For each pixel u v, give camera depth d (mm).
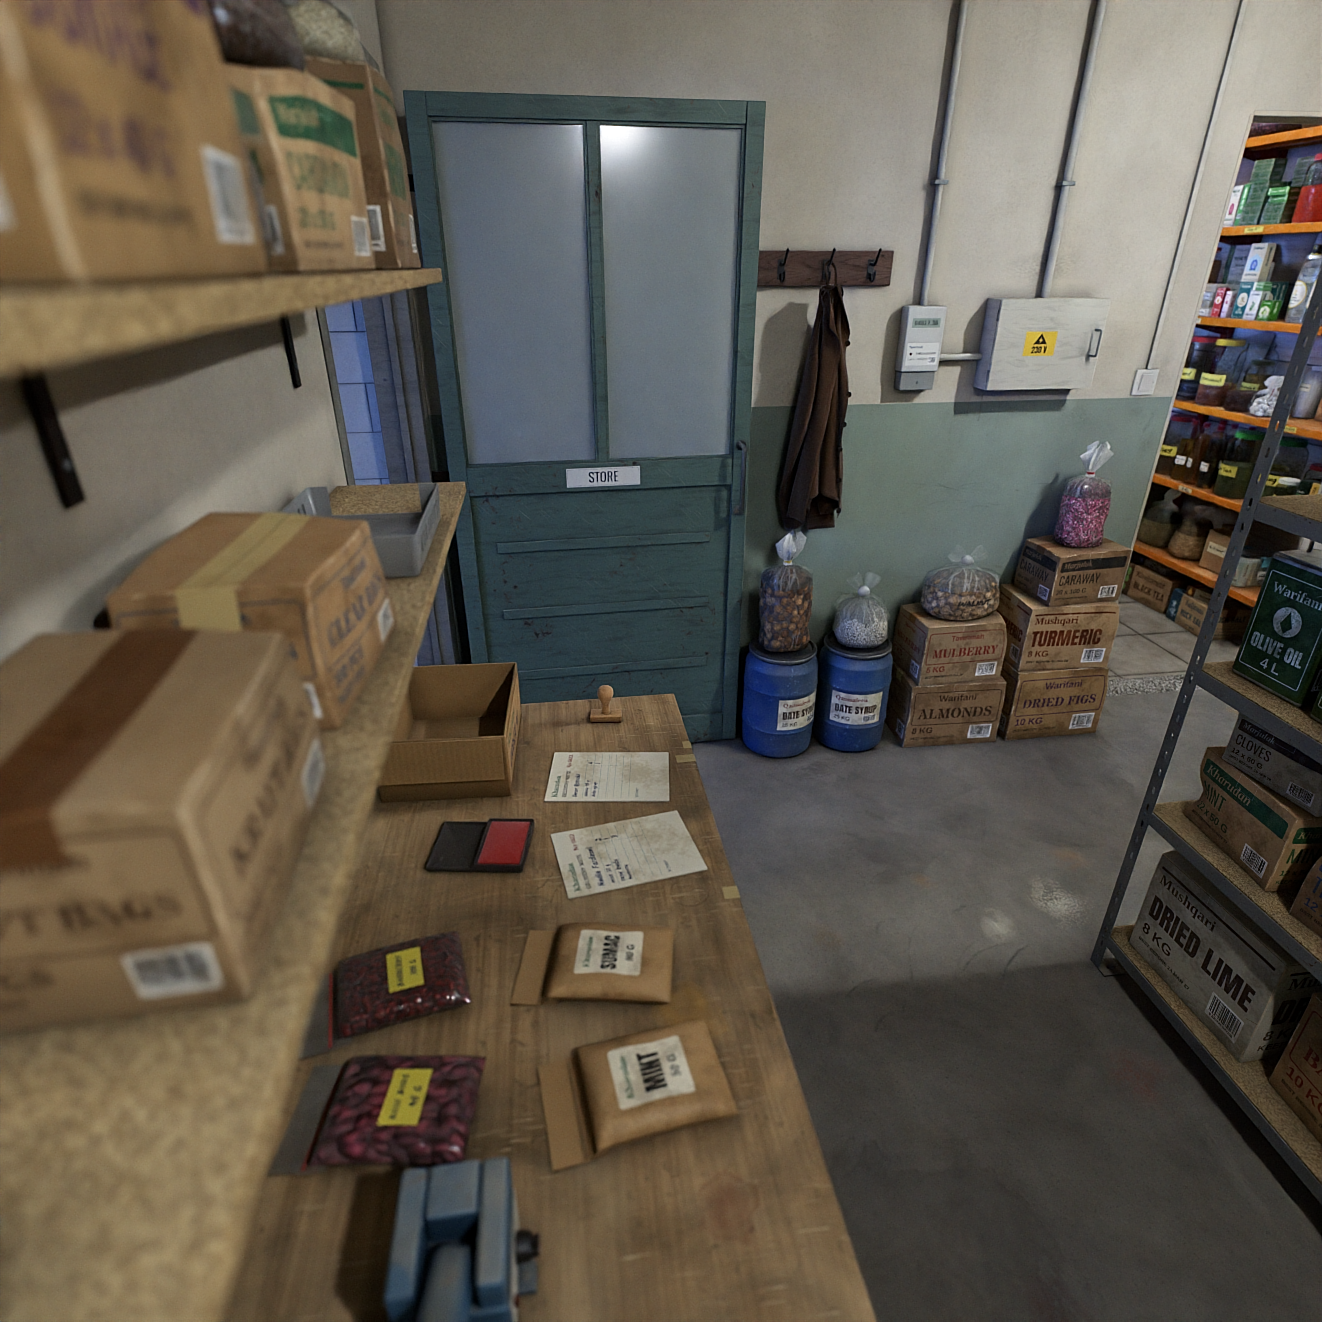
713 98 2290
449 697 1553
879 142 2397
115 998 405
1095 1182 1635
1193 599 4031
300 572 629
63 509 612
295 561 655
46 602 585
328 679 653
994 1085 1828
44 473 592
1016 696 3050
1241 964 1719
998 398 2802
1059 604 2918
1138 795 2820
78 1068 386
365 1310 688
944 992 2061
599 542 2693
